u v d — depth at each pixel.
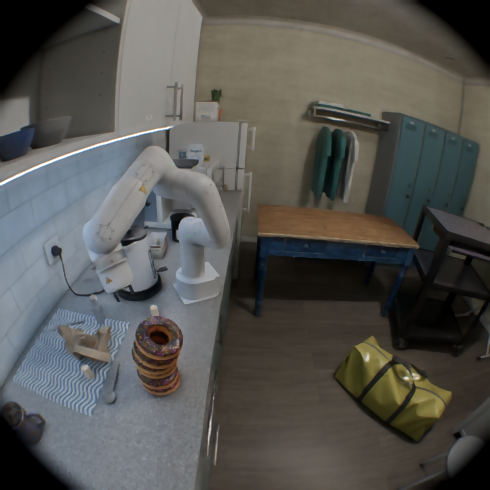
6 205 0.497
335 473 1.022
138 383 0.587
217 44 2.148
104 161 1.055
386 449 1.119
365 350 1.465
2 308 0.490
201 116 1.846
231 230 1.423
